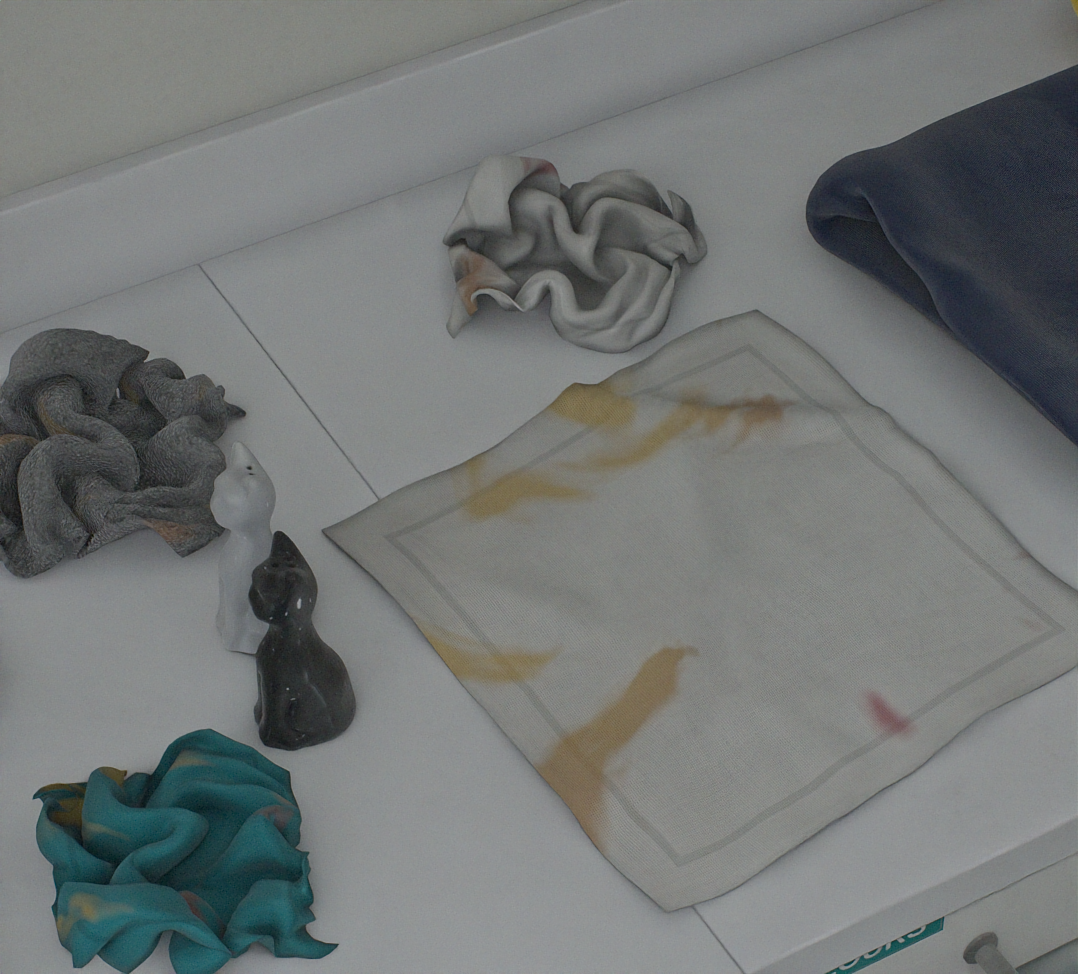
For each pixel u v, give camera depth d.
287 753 1.458
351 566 1.553
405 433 1.628
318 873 1.402
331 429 1.632
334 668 1.444
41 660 1.509
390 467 1.609
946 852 1.401
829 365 1.652
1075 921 1.519
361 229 1.762
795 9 1.863
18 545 1.558
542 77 1.791
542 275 1.668
